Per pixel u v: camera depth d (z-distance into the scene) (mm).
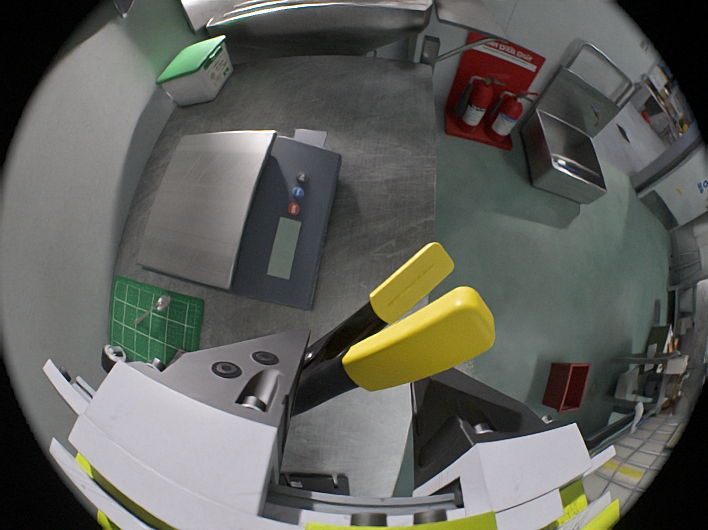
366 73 523
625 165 1470
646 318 1161
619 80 571
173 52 410
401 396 386
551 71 876
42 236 188
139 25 219
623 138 1561
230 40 488
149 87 396
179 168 366
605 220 1340
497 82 1017
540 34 666
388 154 471
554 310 1226
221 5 434
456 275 1279
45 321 192
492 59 978
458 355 65
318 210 401
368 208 449
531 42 752
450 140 1443
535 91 1088
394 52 1124
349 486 349
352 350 91
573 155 1368
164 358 394
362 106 498
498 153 1429
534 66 895
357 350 87
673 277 1210
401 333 72
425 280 153
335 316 414
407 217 445
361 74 522
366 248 435
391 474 354
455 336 64
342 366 93
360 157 470
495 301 1248
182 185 359
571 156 1365
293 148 398
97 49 141
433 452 64
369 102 501
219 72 484
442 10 413
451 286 1269
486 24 406
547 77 936
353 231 441
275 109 503
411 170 464
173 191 357
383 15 423
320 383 100
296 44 600
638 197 1370
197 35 461
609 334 1169
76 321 299
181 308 414
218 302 420
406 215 446
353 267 429
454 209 1350
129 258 440
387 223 444
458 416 60
